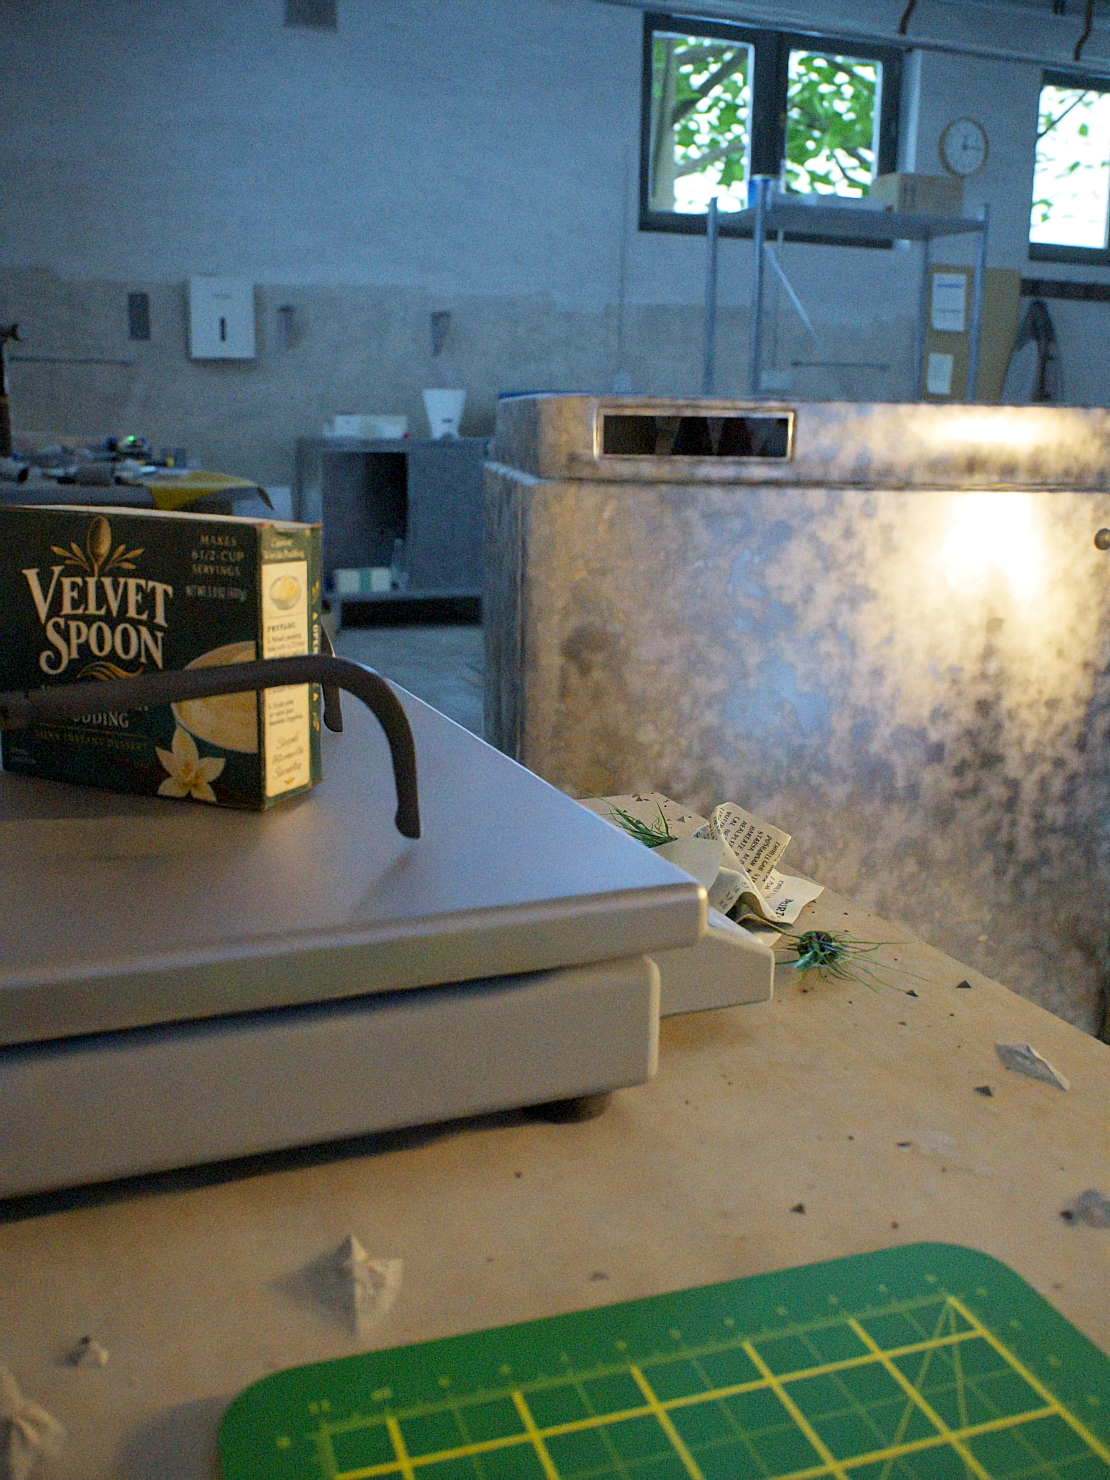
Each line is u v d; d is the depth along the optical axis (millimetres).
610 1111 401
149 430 6125
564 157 6572
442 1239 337
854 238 7391
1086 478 1574
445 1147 379
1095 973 1696
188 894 354
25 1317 304
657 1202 354
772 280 7087
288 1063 344
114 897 351
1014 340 7737
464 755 504
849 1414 272
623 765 1548
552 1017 370
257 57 5968
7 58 5609
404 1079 358
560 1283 320
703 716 1536
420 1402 274
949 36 7205
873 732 1555
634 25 6563
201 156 5968
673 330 6967
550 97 6486
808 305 7225
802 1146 382
